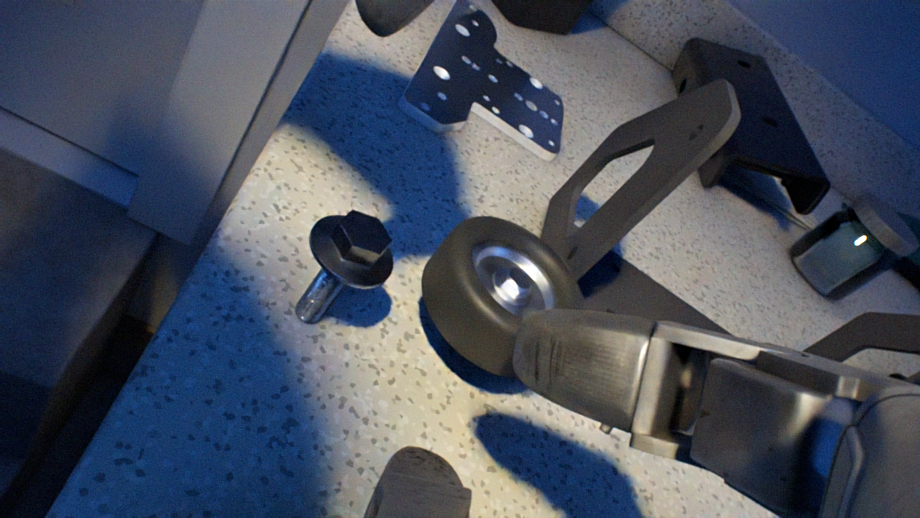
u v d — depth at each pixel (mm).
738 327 419
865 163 740
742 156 504
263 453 197
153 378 193
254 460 194
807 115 709
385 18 143
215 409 197
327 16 702
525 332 154
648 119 300
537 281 260
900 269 709
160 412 188
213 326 214
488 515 228
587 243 276
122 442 178
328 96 327
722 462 120
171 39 787
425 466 116
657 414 139
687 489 294
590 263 268
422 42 419
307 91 320
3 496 786
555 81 502
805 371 114
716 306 420
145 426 183
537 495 245
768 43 663
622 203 268
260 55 722
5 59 823
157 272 969
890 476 68
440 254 239
